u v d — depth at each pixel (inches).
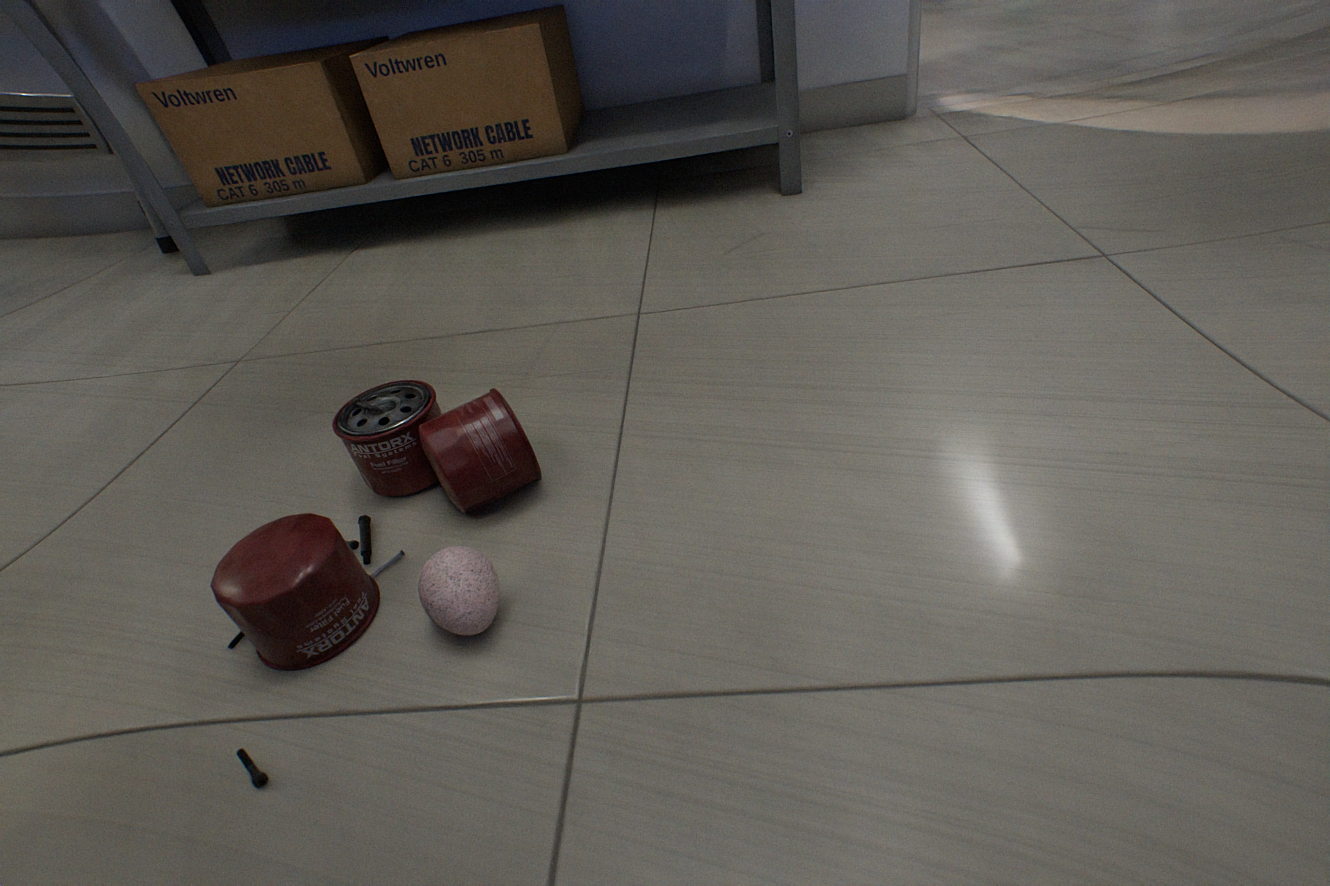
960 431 26.54
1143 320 30.69
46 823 19.70
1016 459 24.85
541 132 50.34
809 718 18.23
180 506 30.53
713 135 48.82
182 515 29.96
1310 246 33.37
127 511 30.86
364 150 52.96
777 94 46.94
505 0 58.20
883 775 16.79
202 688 22.17
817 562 22.39
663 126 53.27
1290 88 50.16
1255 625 18.60
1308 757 16.26
